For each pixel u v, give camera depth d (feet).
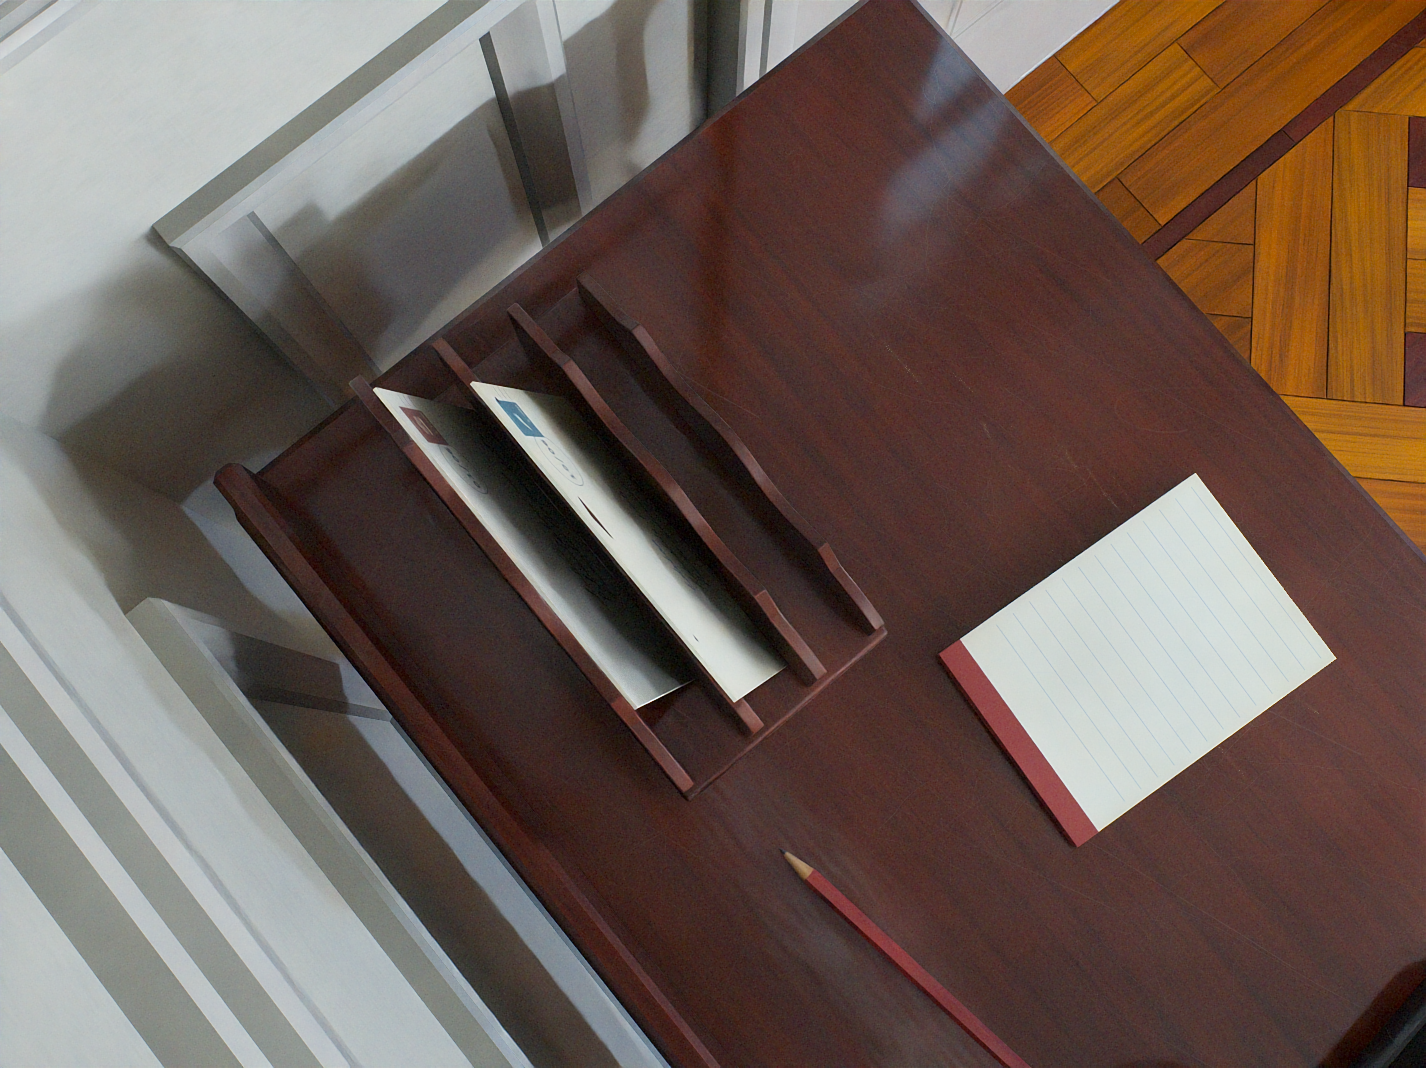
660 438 2.305
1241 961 2.221
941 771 2.265
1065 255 2.395
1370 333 4.959
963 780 2.263
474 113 2.556
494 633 2.296
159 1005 1.199
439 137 2.540
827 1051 2.200
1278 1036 2.204
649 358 2.186
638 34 2.746
